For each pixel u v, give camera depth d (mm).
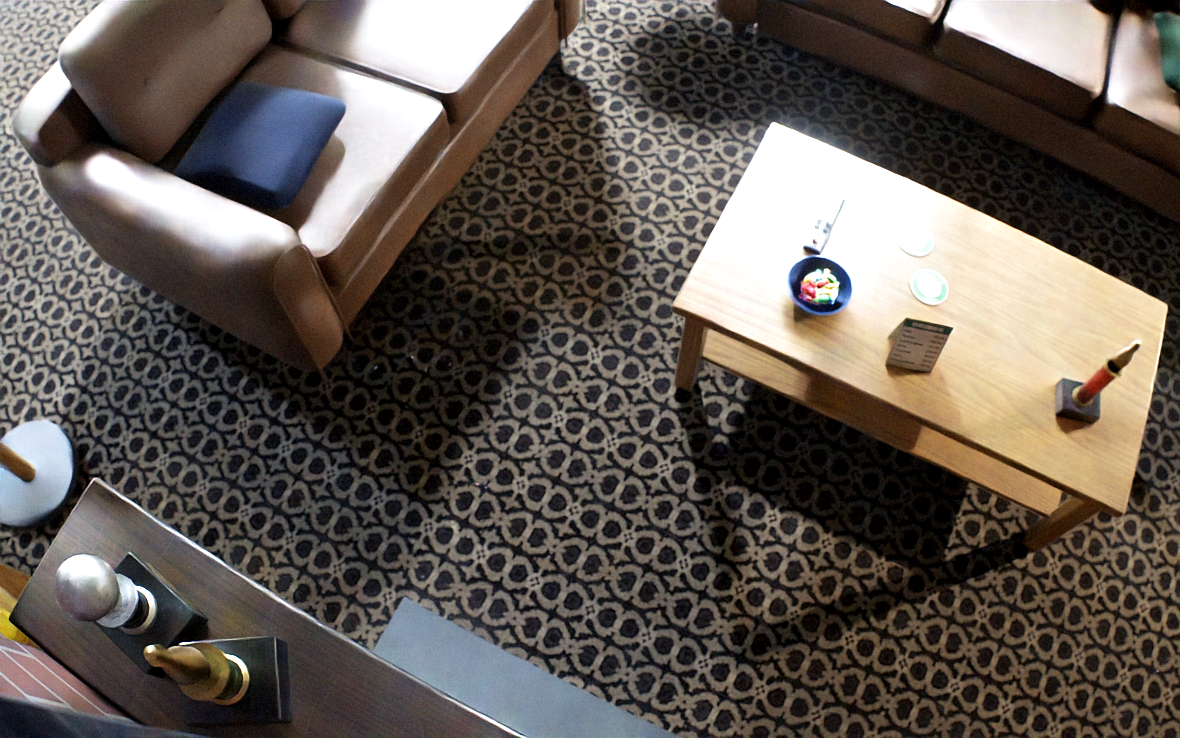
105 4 1809
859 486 2266
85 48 1762
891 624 2117
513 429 2325
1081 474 1823
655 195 2630
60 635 824
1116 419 1877
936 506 2242
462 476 2272
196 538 2191
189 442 2300
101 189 1920
